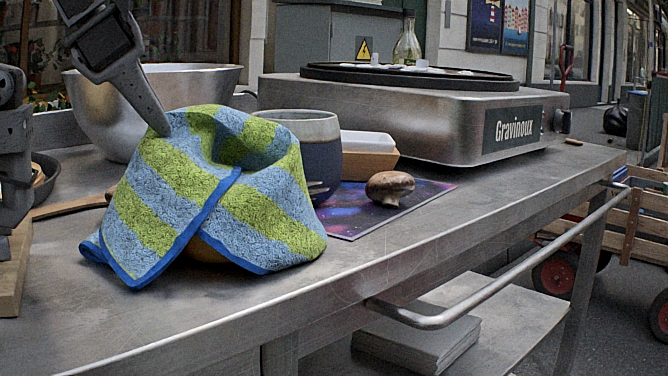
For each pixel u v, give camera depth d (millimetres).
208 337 312
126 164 702
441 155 698
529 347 939
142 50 330
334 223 498
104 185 596
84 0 300
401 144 737
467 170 743
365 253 434
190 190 353
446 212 549
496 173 733
